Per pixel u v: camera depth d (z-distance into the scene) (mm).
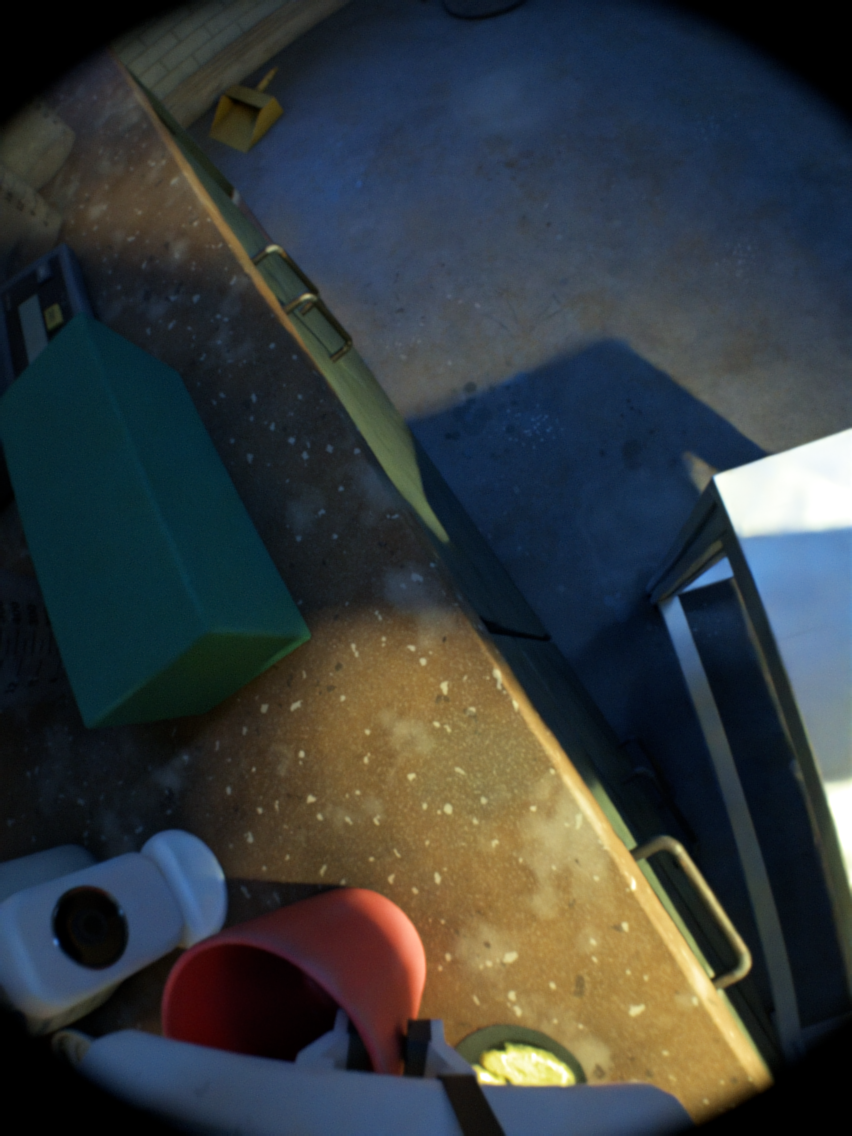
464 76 1459
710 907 348
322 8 1678
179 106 1756
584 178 1284
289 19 1664
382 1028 188
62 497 278
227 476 348
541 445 1218
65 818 360
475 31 1480
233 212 790
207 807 323
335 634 312
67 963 215
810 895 917
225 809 318
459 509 999
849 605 343
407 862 279
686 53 1247
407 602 301
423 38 1541
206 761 327
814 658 345
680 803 1021
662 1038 227
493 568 860
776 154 1136
